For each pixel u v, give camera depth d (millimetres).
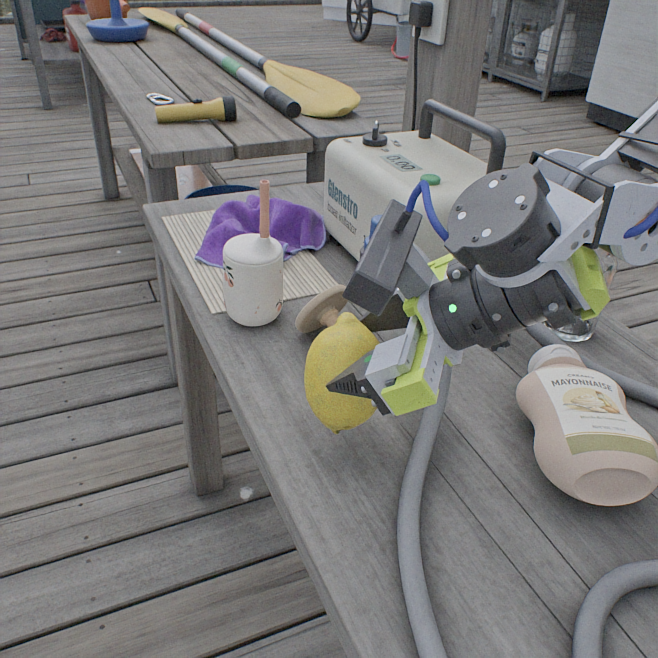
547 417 550
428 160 800
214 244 885
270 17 7151
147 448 1439
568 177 456
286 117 1371
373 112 3907
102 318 1884
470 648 425
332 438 590
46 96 3699
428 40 1013
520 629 438
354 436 593
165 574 1171
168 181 1352
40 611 1103
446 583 466
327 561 479
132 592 1139
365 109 3963
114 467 1388
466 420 617
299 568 1191
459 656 420
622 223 408
